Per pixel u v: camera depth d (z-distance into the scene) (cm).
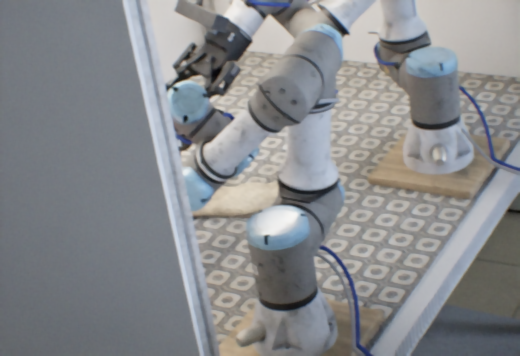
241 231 200.3
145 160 114.1
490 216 196.4
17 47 115.3
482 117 211.8
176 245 118.2
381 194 204.4
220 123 169.1
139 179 116.0
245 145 155.0
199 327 124.3
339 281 182.8
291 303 160.9
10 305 139.1
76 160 119.4
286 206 162.1
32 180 124.8
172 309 123.7
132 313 127.7
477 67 241.4
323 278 184.1
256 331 163.2
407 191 204.0
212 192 160.8
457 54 242.3
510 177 203.8
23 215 128.8
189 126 168.8
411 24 205.8
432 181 202.5
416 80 198.7
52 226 127.1
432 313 177.8
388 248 189.0
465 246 186.8
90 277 128.3
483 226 193.6
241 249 195.2
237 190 210.1
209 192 160.0
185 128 169.2
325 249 169.2
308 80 148.9
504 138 212.4
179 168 116.6
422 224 193.9
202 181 159.1
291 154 164.1
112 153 116.1
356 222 197.4
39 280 133.5
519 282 319.1
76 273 129.2
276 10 198.8
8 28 114.6
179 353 127.0
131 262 123.3
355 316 165.5
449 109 200.6
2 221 131.4
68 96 115.1
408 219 195.9
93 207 121.9
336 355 163.9
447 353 261.4
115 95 111.6
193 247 121.0
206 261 193.5
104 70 110.7
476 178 201.2
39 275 133.0
